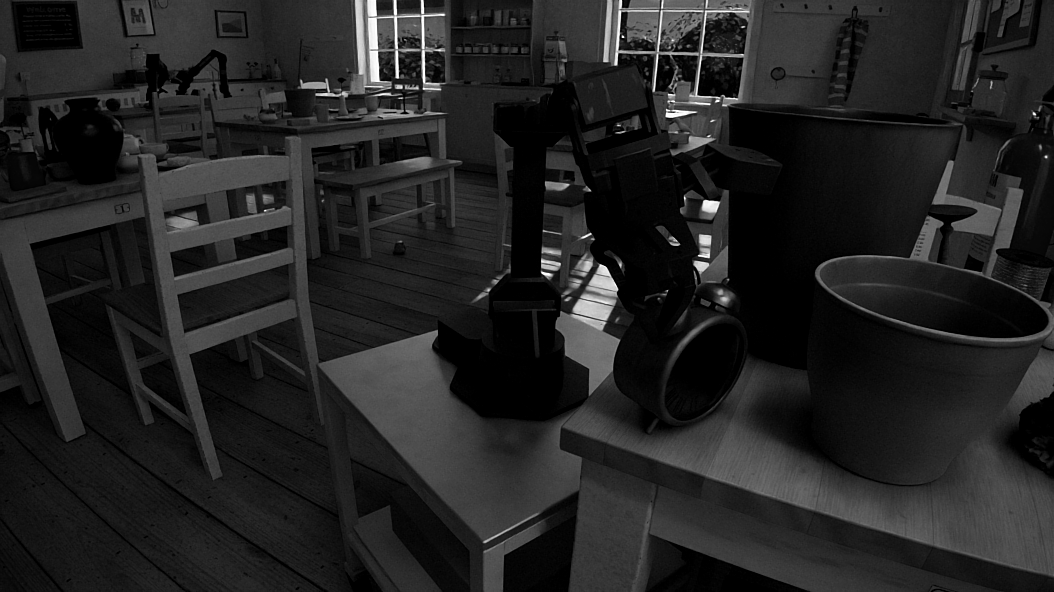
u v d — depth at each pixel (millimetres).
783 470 473
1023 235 1058
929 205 580
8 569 1093
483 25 5290
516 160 744
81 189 1455
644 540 548
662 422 539
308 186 2937
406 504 983
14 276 1337
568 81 384
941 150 540
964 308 490
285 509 1359
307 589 1141
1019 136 1047
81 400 1745
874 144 515
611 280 2894
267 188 4769
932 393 389
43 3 4840
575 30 5038
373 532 1040
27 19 4767
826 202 548
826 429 480
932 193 570
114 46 5551
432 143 3768
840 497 440
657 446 504
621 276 502
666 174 394
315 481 1460
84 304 2452
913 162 528
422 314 2454
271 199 4407
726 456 492
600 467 543
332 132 2995
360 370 911
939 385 384
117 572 1134
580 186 2967
